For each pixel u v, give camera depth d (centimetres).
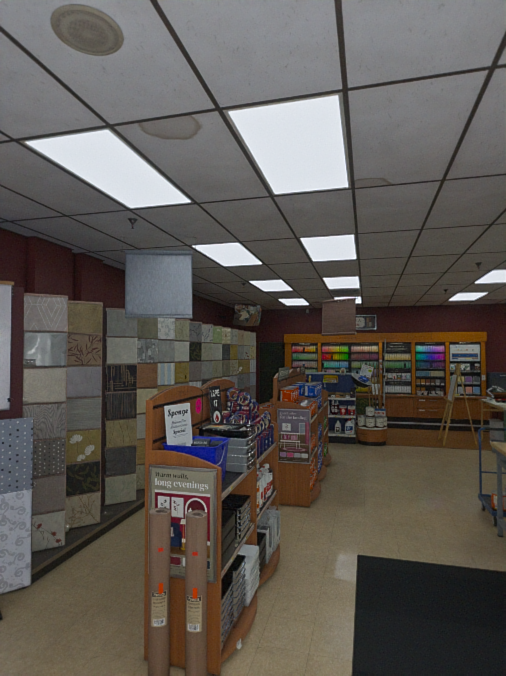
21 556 301.8
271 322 1166.7
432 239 454.8
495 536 419.6
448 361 1031.6
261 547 329.8
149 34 163.4
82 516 411.6
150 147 252.7
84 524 412.3
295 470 503.4
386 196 330.9
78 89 197.3
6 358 320.6
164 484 247.5
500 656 252.1
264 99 205.0
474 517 468.4
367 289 806.2
